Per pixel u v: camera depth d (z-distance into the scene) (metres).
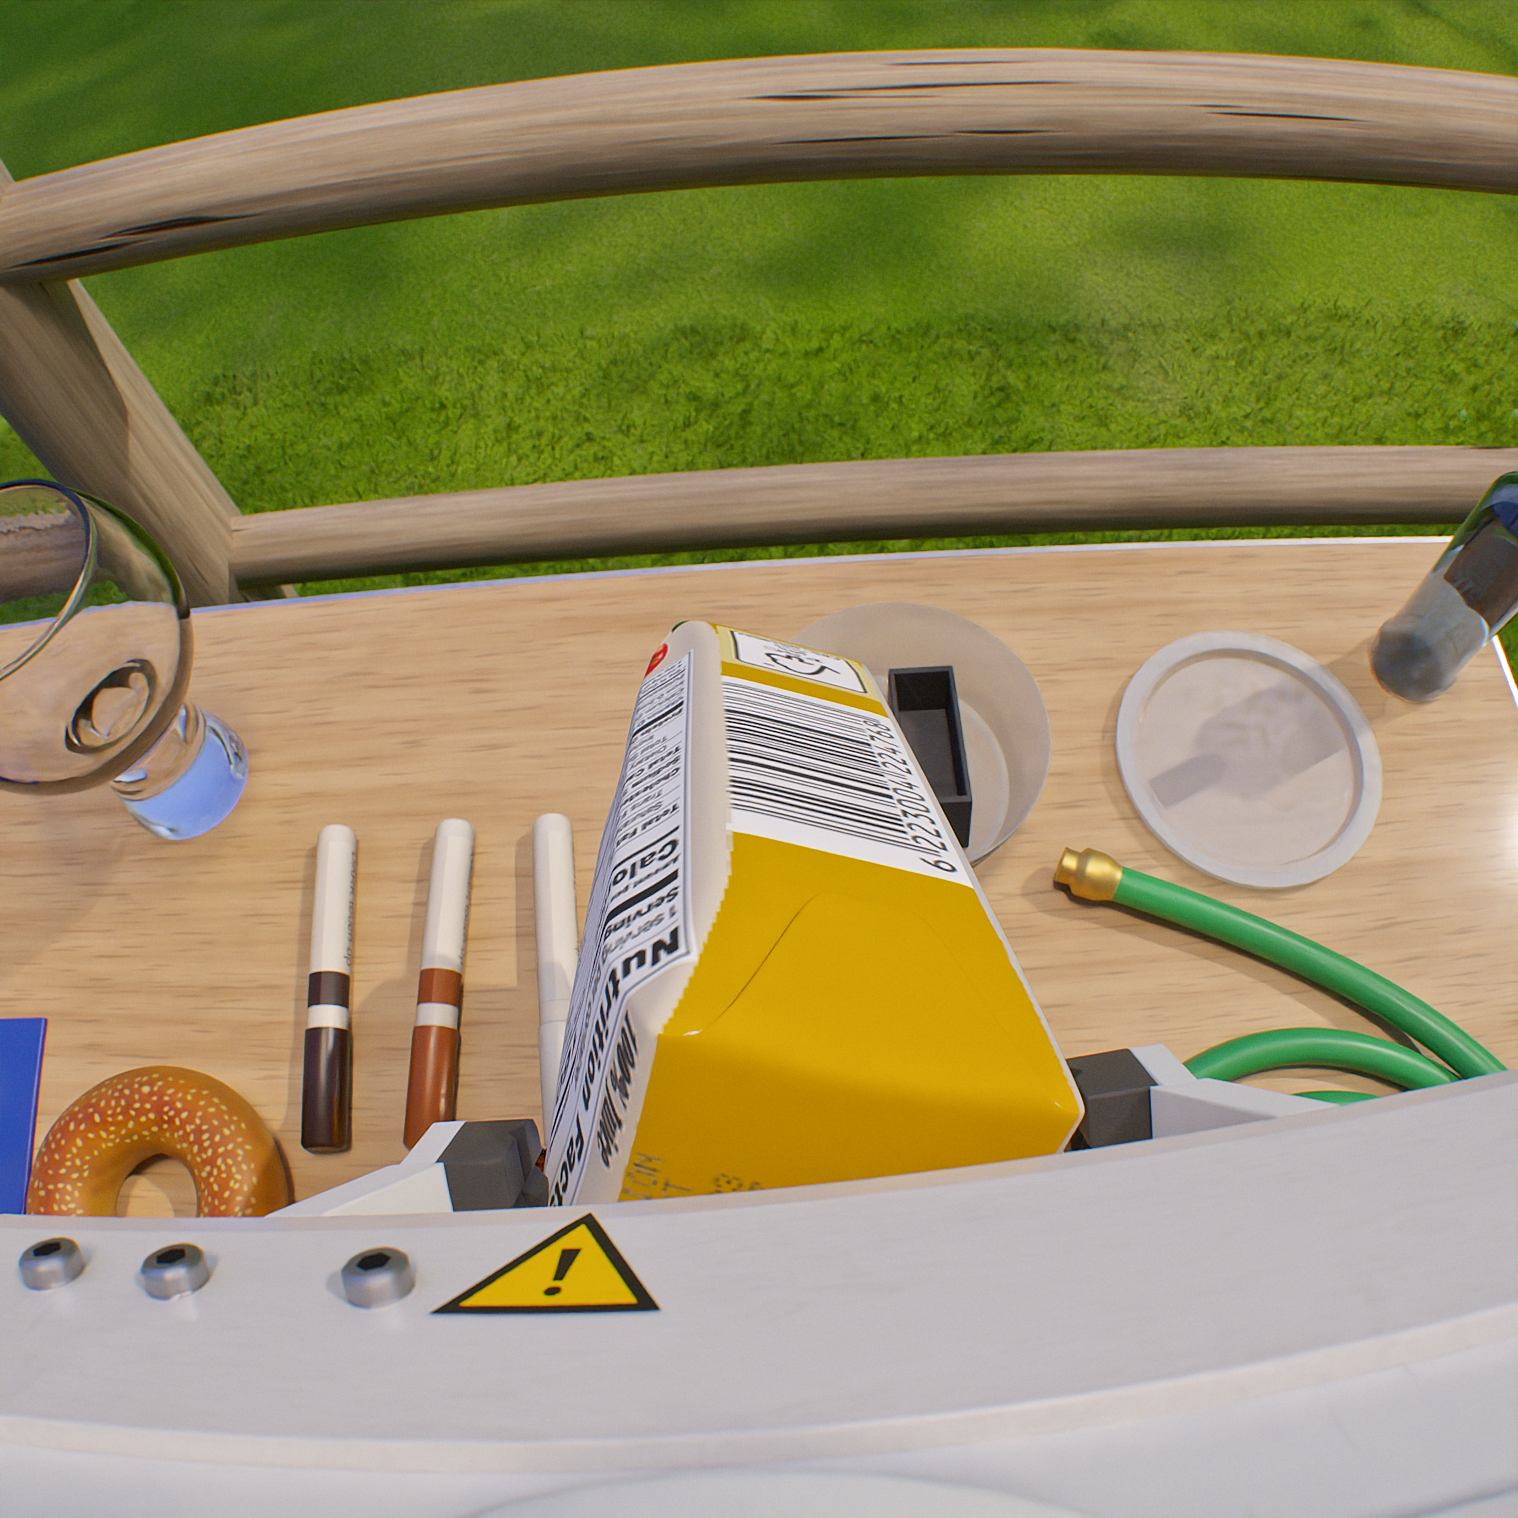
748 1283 0.084
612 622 0.478
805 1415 0.066
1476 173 0.634
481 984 0.411
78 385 0.786
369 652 0.479
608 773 0.447
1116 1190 0.089
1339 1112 0.095
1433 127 0.613
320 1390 0.074
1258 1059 0.369
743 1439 0.065
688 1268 0.087
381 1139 0.387
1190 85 0.609
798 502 1.004
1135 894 0.397
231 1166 0.353
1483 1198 0.074
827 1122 0.123
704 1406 0.069
